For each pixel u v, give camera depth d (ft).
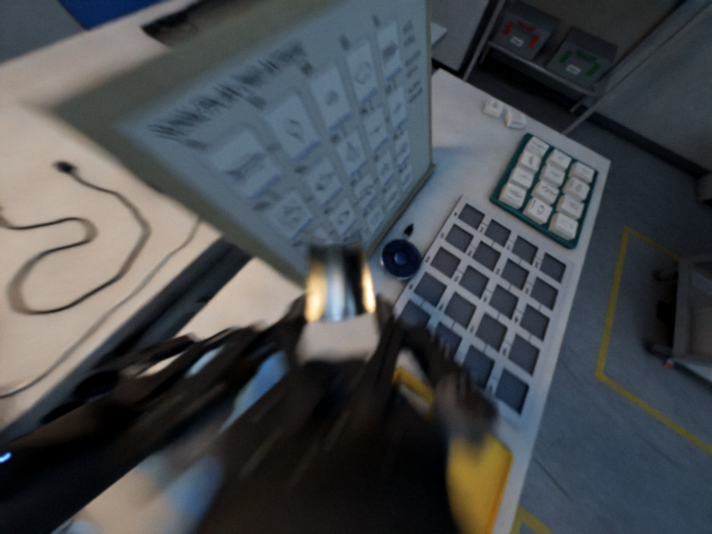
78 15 2.056
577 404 3.447
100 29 1.754
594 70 4.647
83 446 0.455
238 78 0.483
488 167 1.677
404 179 1.312
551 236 1.476
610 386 3.601
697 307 3.628
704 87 4.678
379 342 0.317
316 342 1.109
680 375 3.799
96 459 0.460
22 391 0.919
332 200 0.875
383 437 0.205
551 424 3.306
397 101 0.970
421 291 1.238
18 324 1.000
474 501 0.944
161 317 1.702
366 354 0.318
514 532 2.812
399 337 0.356
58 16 3.633
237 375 0.291
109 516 0.819
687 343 3.434
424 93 1.126
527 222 1.503
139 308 1.079
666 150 5.715
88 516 0.813
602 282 4.300
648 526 2.988
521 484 0.991
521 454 1.033
